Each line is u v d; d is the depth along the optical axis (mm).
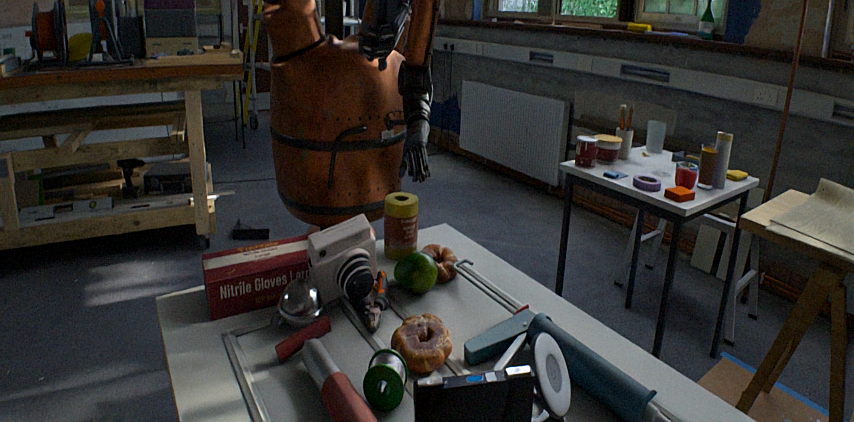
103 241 3035
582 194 4123
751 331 2503
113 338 2147
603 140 2079
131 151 2765
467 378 552
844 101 2414
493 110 4774
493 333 834
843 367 1331
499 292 1025
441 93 5667
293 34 1119
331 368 709
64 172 3089
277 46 1137
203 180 2943
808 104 2571
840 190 1713
